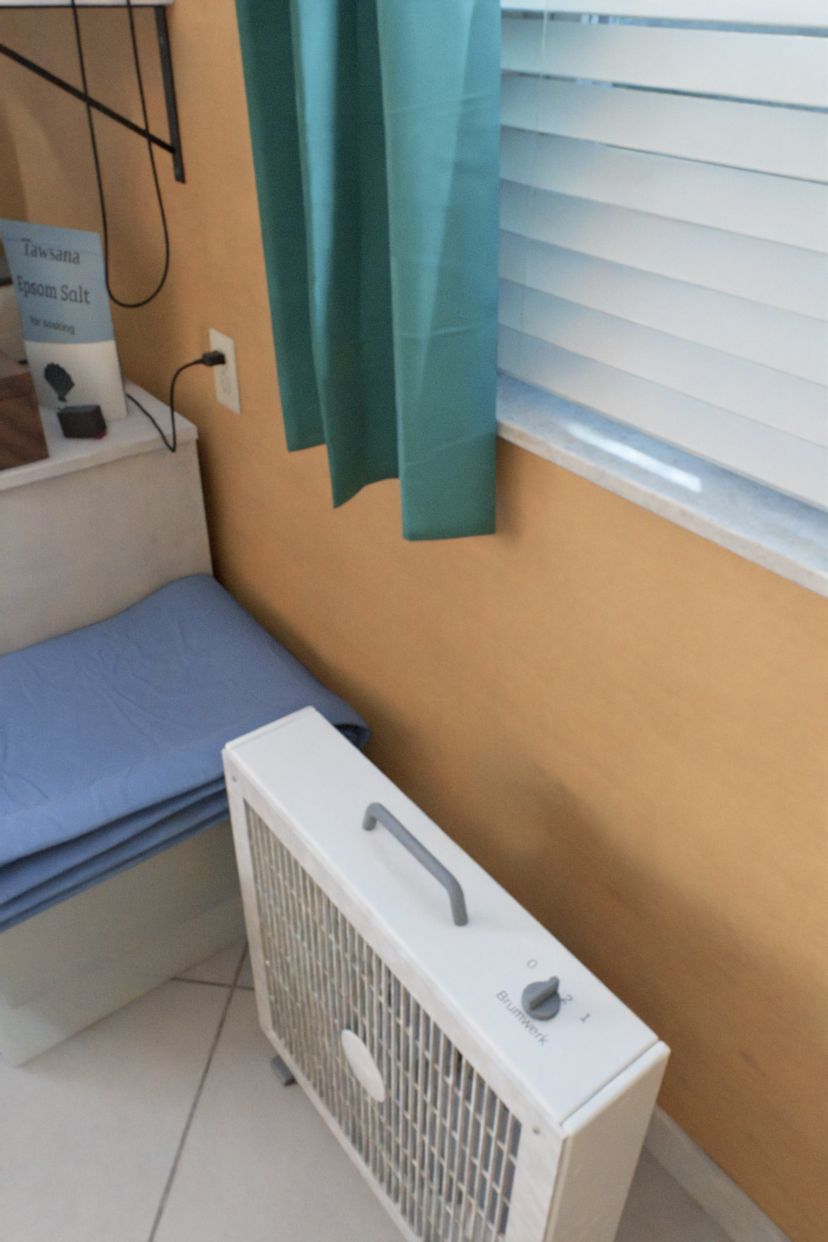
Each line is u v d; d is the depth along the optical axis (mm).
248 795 987
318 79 802
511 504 984
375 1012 902
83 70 1145
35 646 1454
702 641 837
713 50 696
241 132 1154
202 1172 1159
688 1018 1045
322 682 1522
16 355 1679
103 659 1430
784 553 713
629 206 774
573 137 794
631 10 714
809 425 720
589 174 812
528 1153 732
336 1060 1073
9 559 1414
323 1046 1096
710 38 702
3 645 1474
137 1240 1096
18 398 1318
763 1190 1043
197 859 1355
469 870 870
